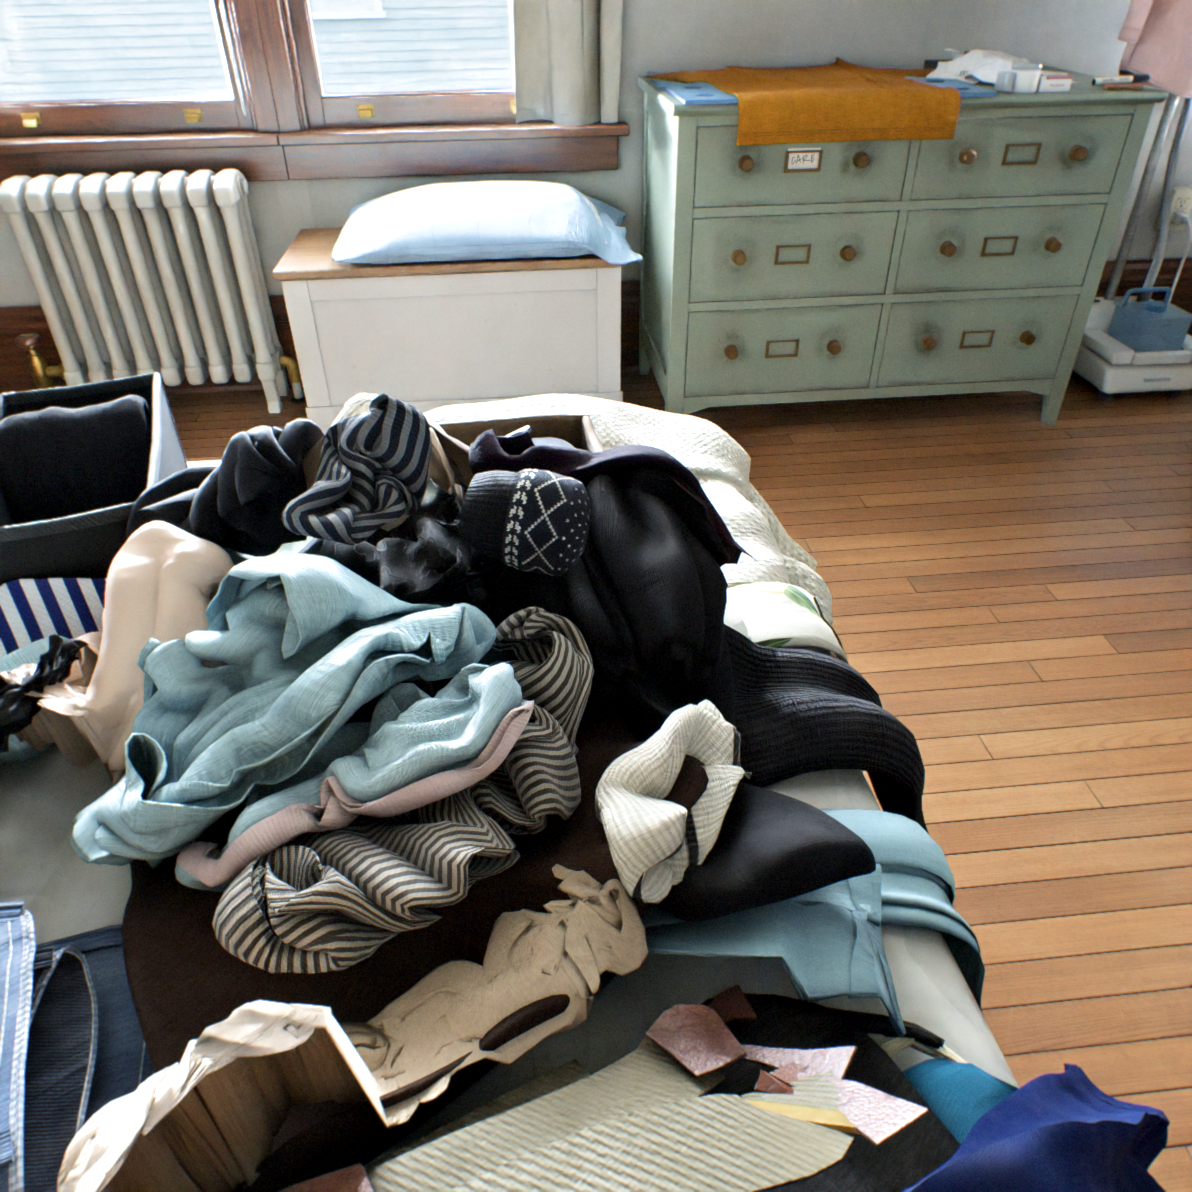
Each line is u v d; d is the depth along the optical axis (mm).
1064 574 1872
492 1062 374
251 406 2609
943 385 2350
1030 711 1540
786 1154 278
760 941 420
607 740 558
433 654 464
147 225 2263
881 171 2024
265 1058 292
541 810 430
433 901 372
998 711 1541
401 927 379
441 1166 295
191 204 2237
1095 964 1158
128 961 430
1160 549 1945
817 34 2339
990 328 2269
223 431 2475
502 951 390
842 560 1923
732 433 2431
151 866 463
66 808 585
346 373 2296
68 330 2445
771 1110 312
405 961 444
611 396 2397
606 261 2178
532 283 2206
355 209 2334
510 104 2385
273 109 2296
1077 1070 458
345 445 567
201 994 434
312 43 2268
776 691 643
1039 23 2376
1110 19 2388
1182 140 2472
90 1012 427
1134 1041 1077
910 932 515
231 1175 301
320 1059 299
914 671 1628
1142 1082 1037
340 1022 382
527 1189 262
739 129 1886
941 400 2592
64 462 776
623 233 2334
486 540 530
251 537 602
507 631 519
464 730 429
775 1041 421
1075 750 1465
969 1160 286
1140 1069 1049
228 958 449
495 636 492
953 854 1301
